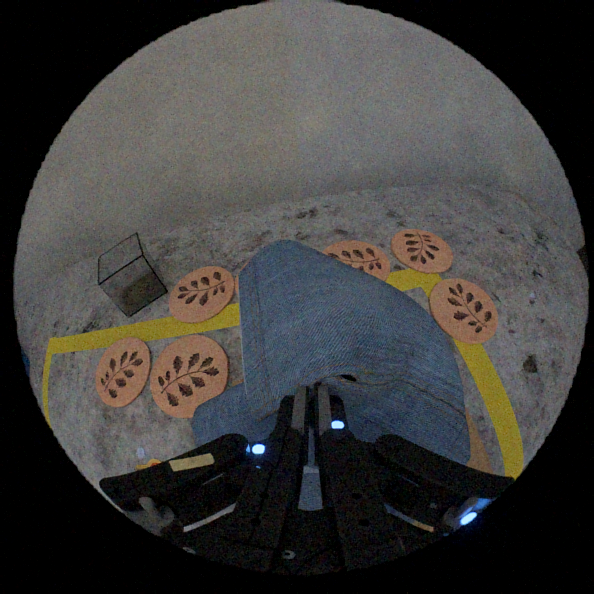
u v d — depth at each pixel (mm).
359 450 71
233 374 235
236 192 559
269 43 306
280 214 427
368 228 377
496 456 138
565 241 329
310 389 116
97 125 316
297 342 140
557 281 260
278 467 59
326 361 121
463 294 266
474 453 147
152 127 384
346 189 613
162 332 276
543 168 587
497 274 288
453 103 435
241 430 156
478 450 147
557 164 536
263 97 402
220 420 165
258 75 362
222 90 370
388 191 460
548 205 772
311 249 234
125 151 400
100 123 317
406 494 58
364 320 151
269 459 63
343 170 569
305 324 148
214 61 314
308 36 302
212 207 574
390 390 187
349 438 73
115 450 171
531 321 227
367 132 498
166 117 379
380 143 524
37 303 352
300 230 388
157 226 570
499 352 212
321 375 116
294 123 459
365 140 514
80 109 237
